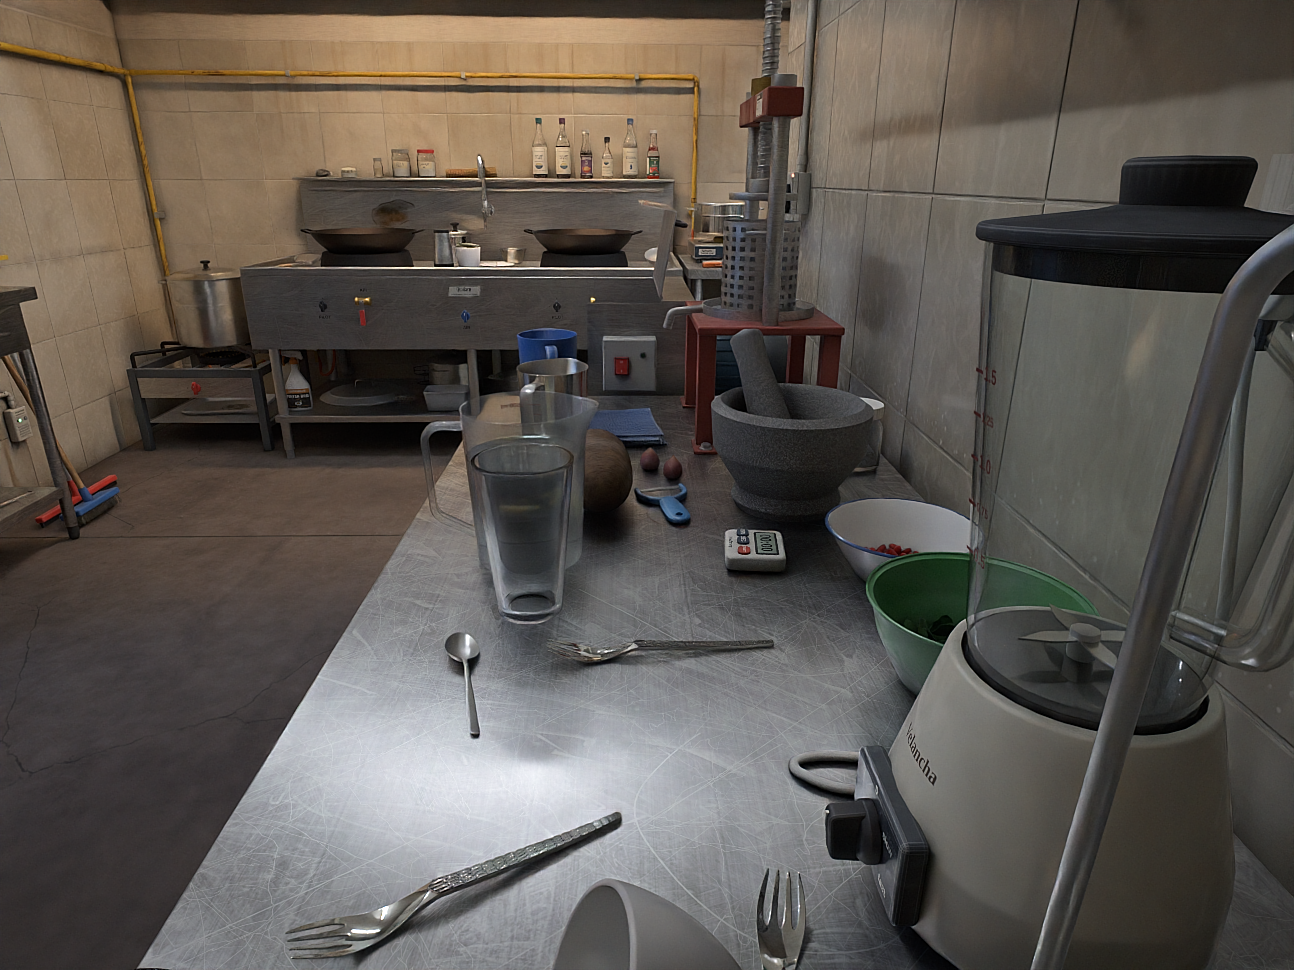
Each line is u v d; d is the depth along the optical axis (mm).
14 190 3071
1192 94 568
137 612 2340
